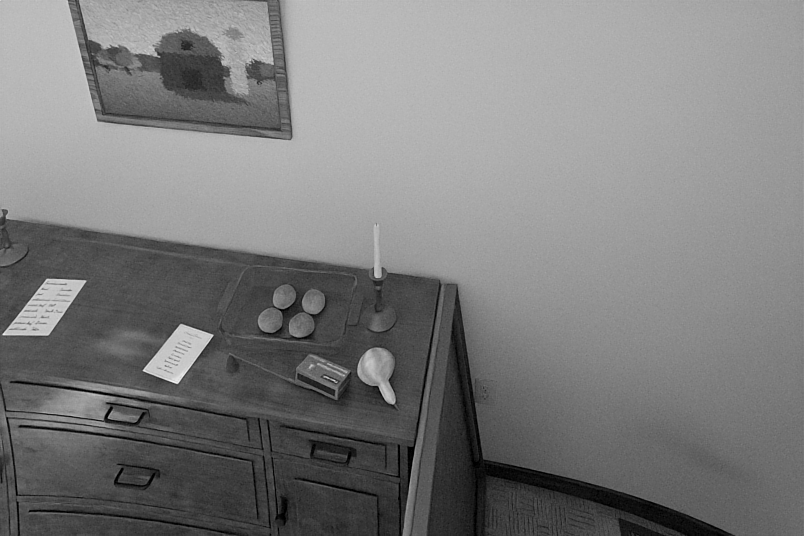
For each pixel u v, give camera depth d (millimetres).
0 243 1982
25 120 1948
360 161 1757
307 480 1540
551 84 1560
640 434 1918
